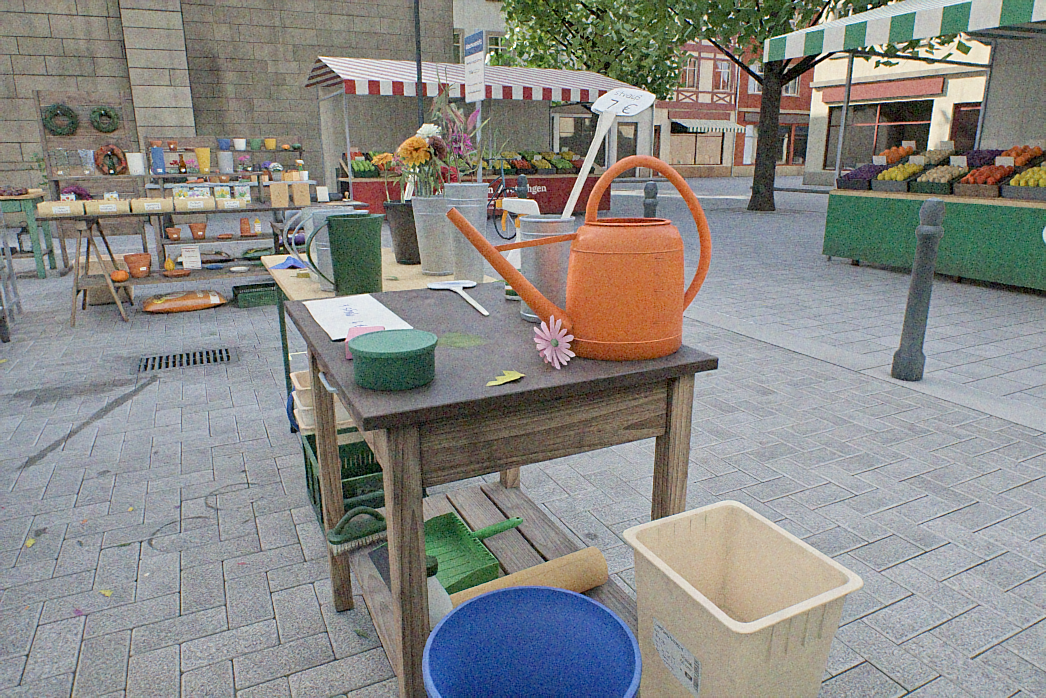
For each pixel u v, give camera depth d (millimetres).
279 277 2170
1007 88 7603
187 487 2347
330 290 1927
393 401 897
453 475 974
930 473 2424
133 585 1803
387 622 1305
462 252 1918
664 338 1079
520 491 1818
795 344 4095
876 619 1660
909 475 2413
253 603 1734
